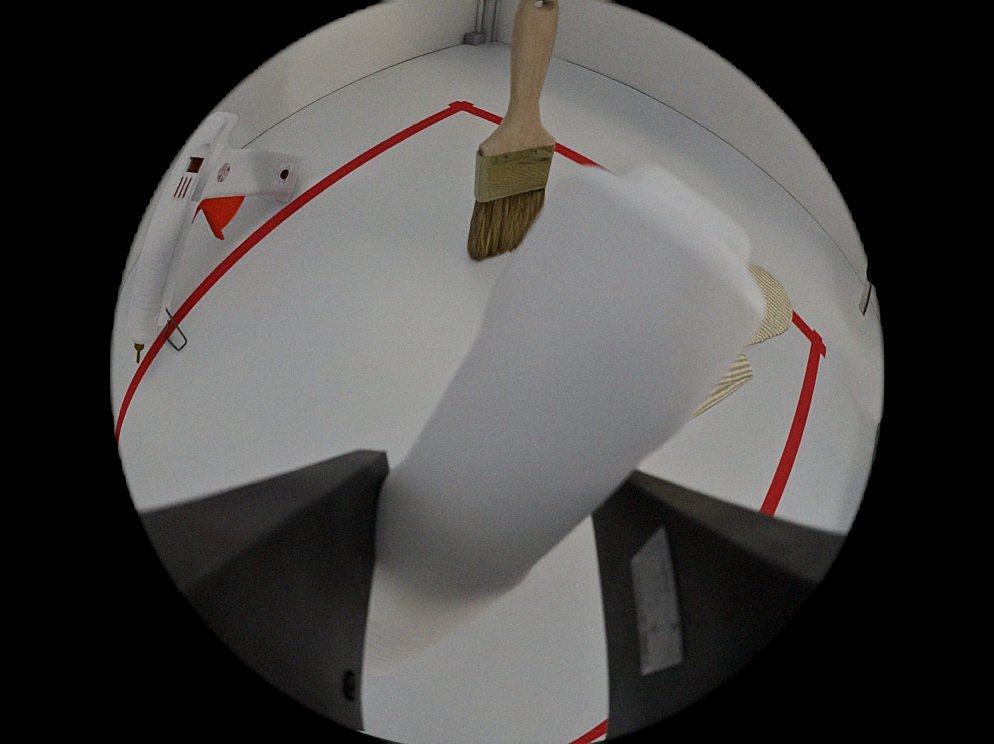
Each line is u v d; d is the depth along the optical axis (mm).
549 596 205
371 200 317
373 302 275
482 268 293
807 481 240
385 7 309
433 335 268
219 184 218
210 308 265
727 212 357
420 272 288
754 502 233
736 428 256
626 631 60
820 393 275
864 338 319
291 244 294
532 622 198
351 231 301
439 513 66
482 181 223
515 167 222
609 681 59
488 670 183
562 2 368
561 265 51
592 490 59
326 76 382
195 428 225
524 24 127
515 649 190
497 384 57
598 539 86
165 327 254
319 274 282
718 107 397
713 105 401
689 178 373
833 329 311
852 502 229
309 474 59
